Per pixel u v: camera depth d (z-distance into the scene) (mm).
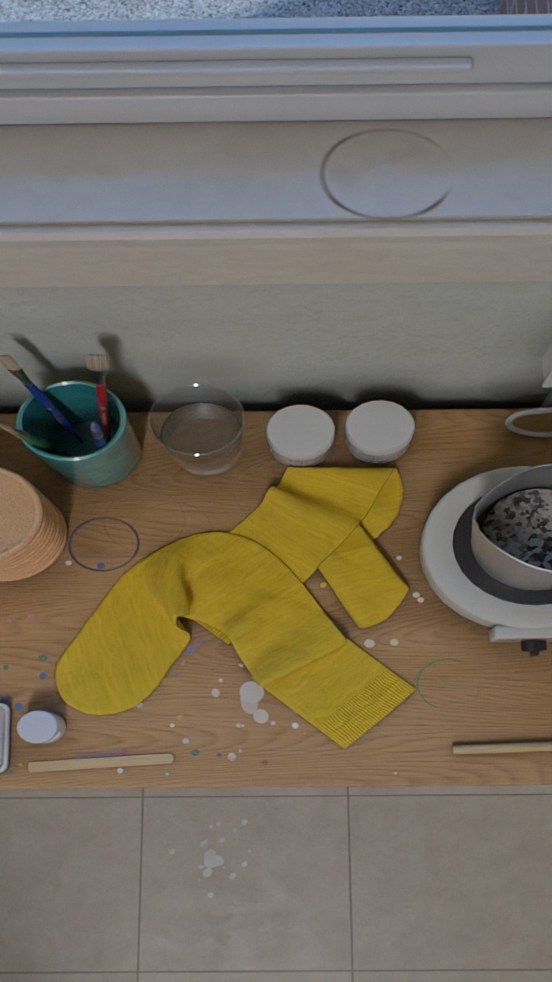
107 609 984
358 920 1738
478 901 1744
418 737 951
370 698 959
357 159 711
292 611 983
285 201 702
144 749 951
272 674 950
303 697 960
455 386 1032
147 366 970
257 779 942
